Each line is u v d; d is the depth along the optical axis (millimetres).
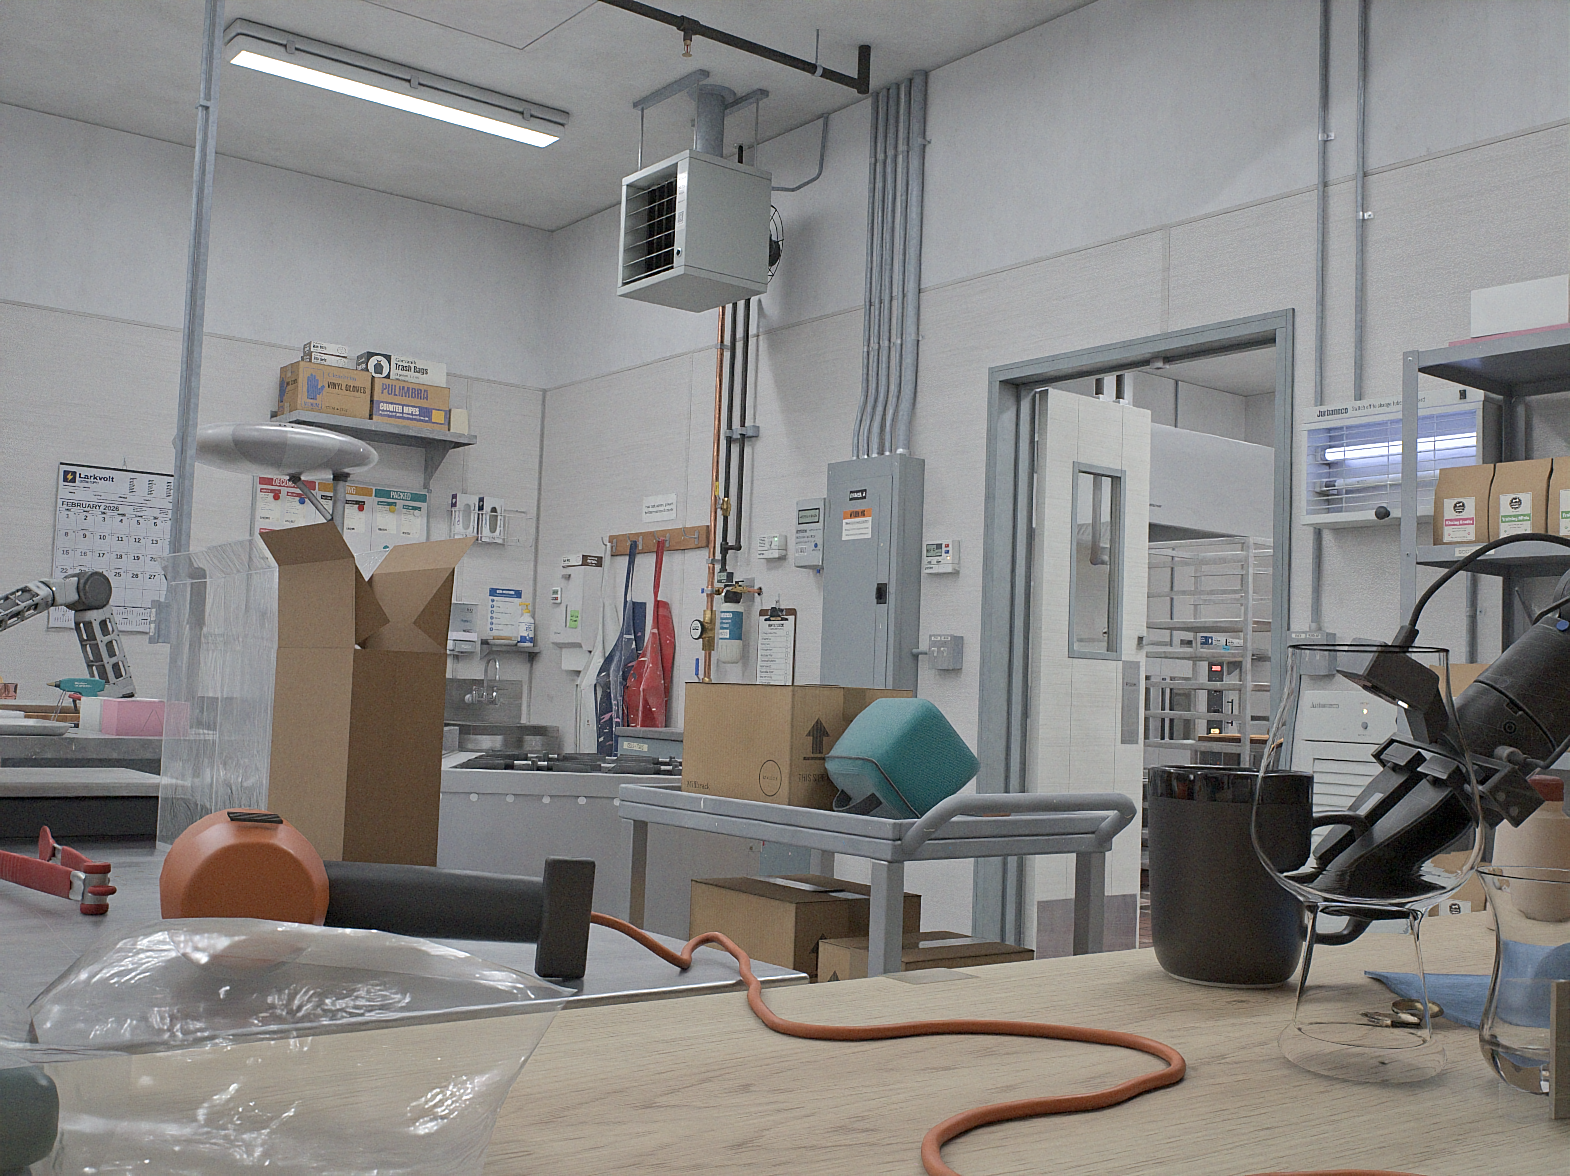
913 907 2609
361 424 6512
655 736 5536
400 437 6963
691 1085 585
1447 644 3741
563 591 6921
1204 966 831
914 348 5305
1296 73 4194
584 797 3482
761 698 2586
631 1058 624
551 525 7279
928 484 5241
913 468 5229
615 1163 486
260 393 6588
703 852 3497
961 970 856
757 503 6003
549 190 6834
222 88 5773
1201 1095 599
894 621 5149
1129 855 5243
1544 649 848
